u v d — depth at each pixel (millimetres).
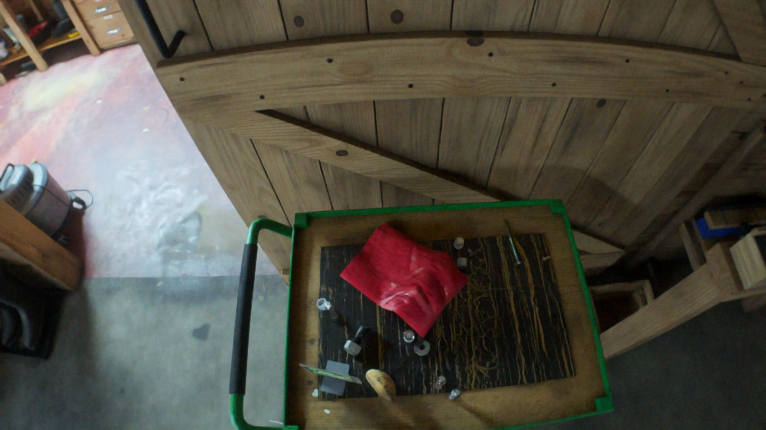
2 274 1173
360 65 577
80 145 1973
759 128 765
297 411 560
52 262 1350
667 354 1318
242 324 601
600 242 1178
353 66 578
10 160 1957
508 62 582
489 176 881
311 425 549
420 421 552
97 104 2162
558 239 706
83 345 1361
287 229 752
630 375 1290
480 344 610
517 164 845
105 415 1218
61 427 1170
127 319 1431
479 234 715
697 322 1374
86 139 1996
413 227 725
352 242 711
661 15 511
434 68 589
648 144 794
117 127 2029
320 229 726
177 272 1546
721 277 595
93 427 1187
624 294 1401
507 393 569
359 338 602
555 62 581
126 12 463
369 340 617
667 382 1261
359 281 661
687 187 1022
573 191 949
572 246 692
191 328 1421
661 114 710
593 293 1342
